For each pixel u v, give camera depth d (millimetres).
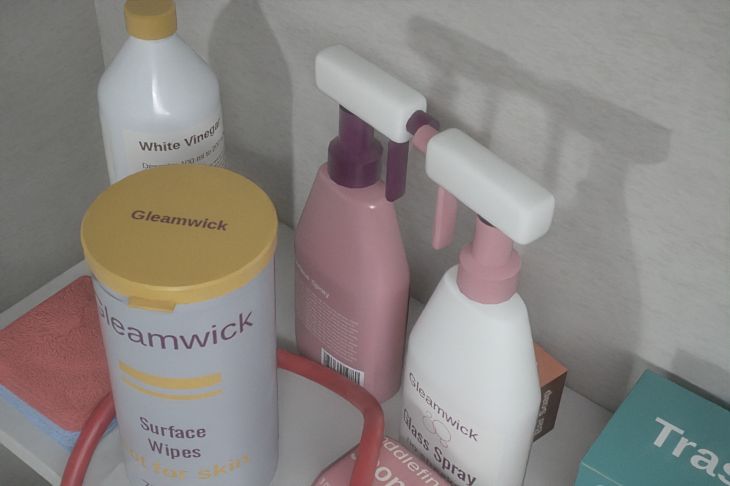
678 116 597
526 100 660
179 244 554
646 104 606
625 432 619
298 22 757
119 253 546
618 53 601
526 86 655
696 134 596
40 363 708
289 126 825
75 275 834
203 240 557
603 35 601
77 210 1003
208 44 837
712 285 643
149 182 591
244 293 558
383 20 703
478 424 613
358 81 599
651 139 616
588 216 677
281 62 792
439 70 694
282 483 695
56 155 950
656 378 652
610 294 699
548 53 631
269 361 618
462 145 554
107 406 684
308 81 783
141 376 582
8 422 724
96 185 1009
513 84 660
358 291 676
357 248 662
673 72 585
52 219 982
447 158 551
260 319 583
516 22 635
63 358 712
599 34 602
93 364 706
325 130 799
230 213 574
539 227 530
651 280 671
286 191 871
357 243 661
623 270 681
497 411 601
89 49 926
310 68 774
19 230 954
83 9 901
